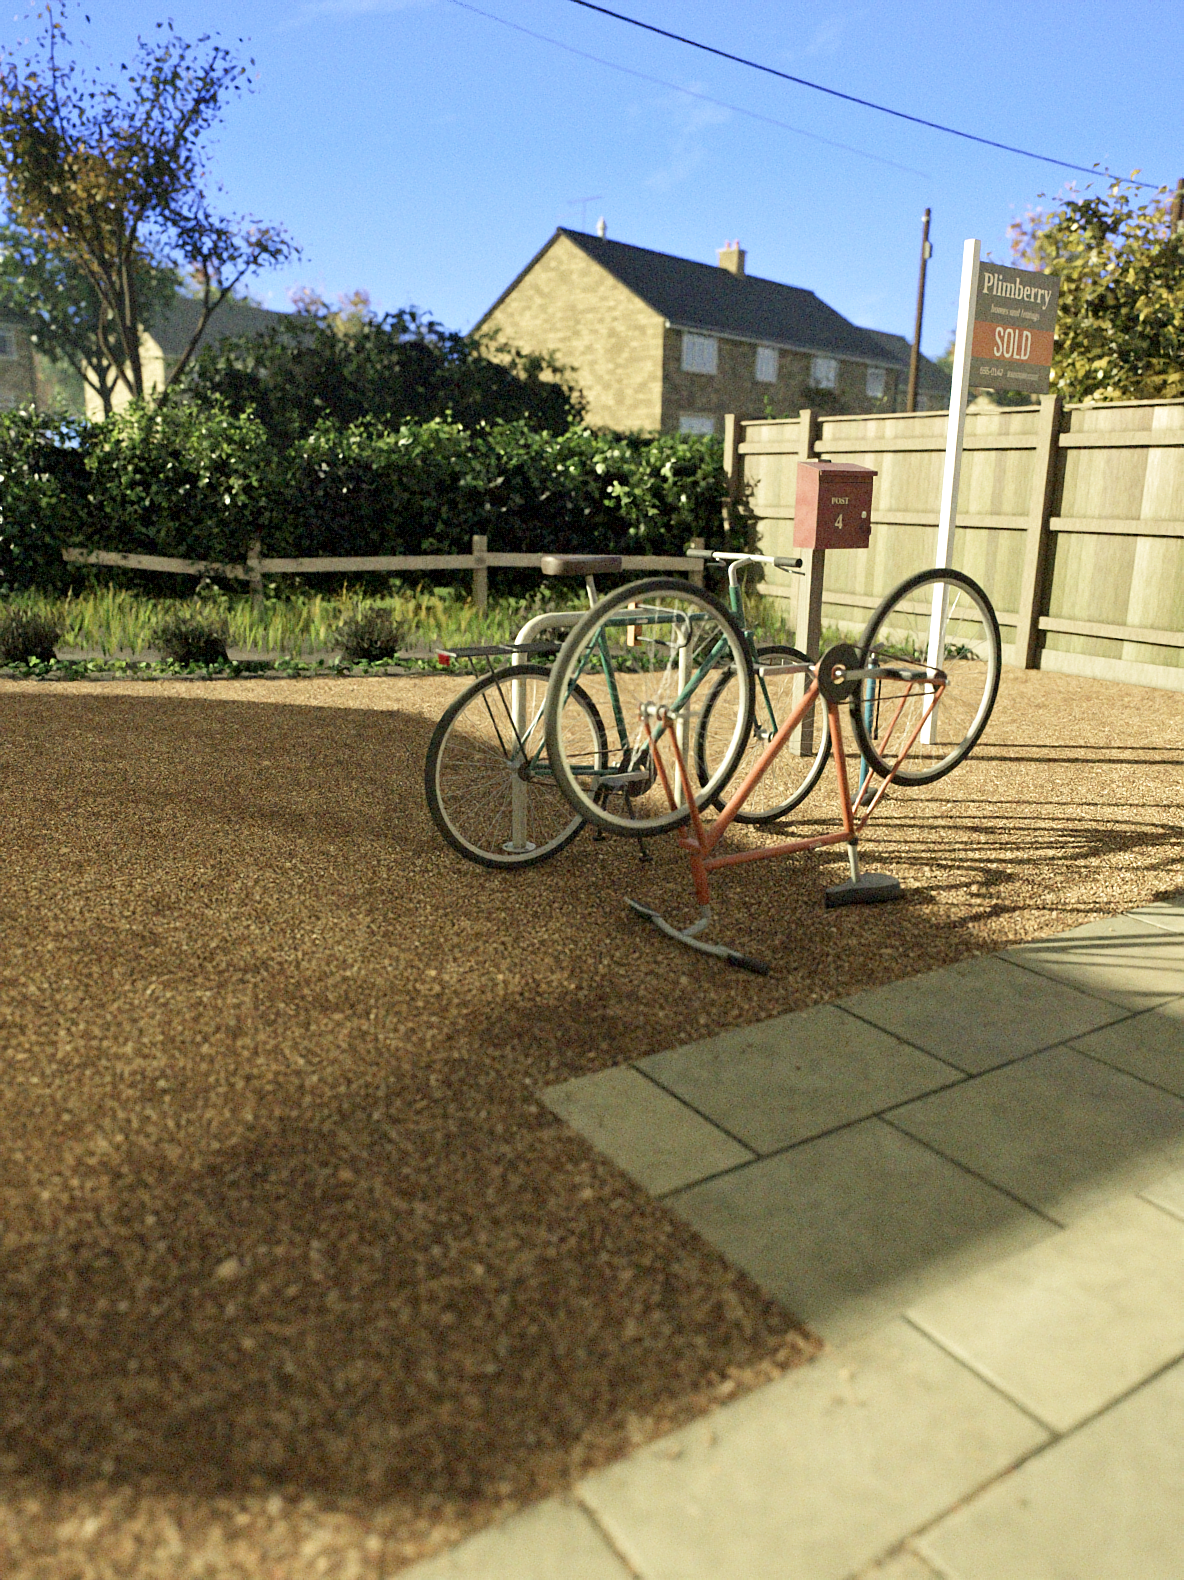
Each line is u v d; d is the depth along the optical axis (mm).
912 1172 2206
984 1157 2258
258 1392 1650
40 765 5219
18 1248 1950
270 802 4684
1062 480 8152
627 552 11304
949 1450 1569
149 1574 1380
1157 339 10011
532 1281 1889
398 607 10079
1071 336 9782
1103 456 7874
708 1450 1562
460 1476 1517
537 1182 2155
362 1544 1423
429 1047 2666
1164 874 3968
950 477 5601
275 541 10356
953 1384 1685
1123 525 7762
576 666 7993
